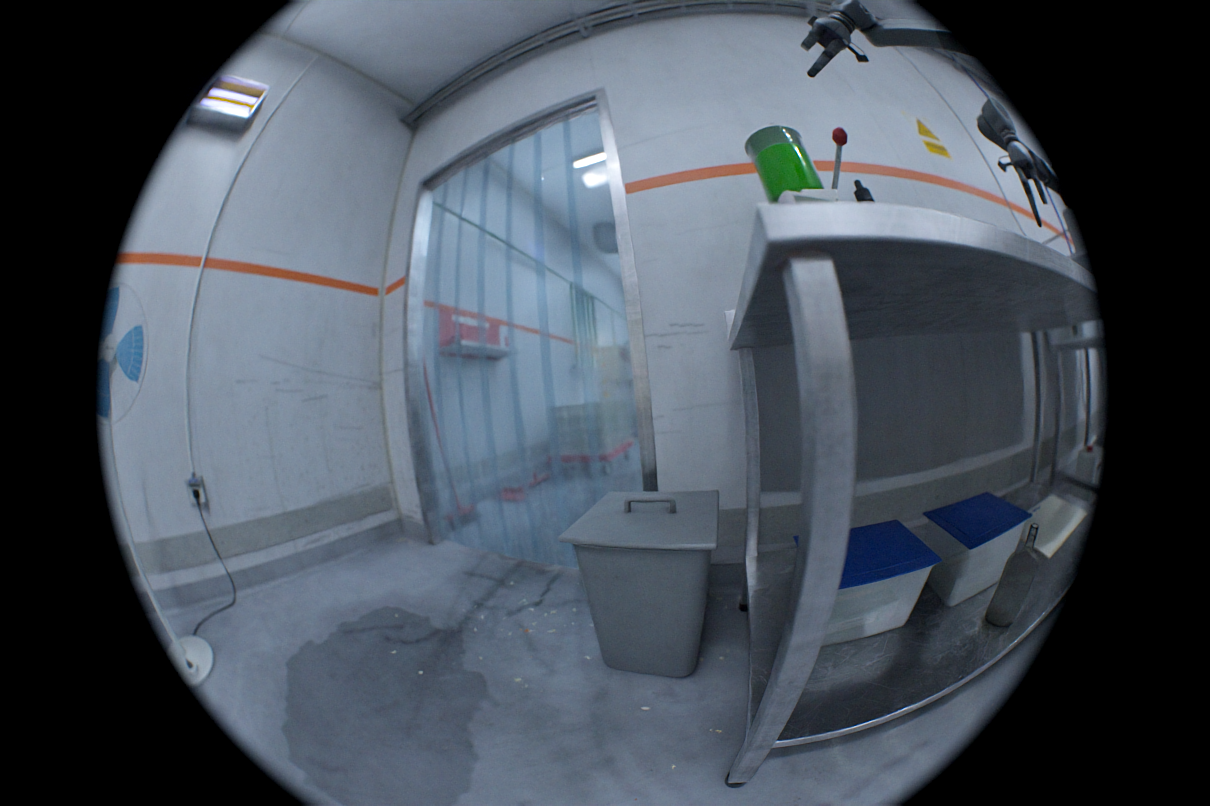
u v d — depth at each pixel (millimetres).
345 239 1229
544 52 1111
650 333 987
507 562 1278
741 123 809
